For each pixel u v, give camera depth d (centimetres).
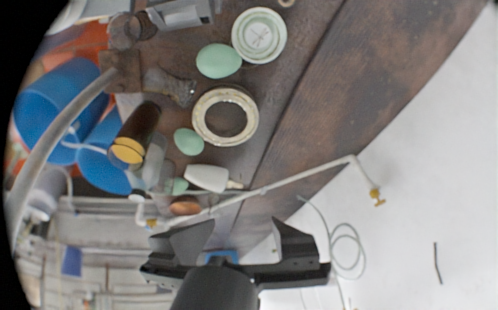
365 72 29.9
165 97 25.2
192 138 31.4
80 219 79.9
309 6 18.0
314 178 68.3
